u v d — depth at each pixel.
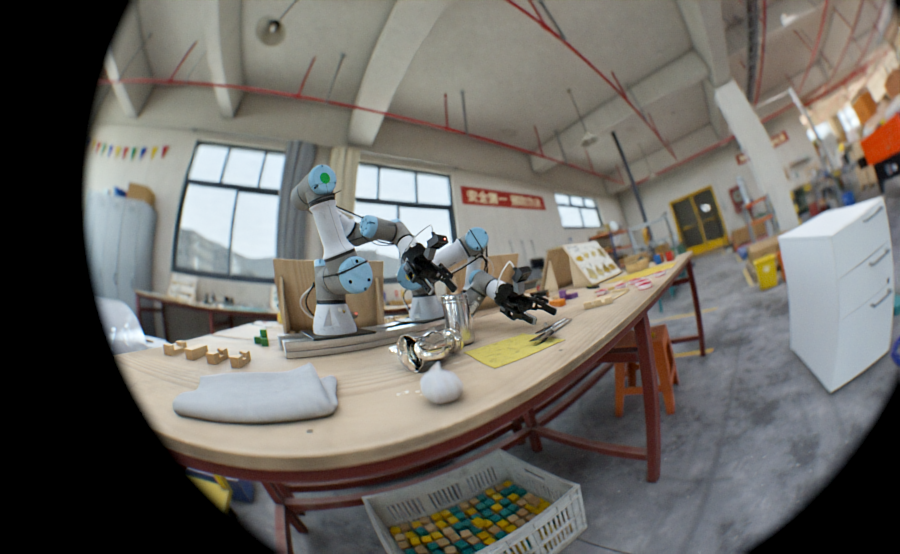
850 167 1.249
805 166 3.897
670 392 0.767
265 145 2.192
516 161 5.740
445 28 2.529
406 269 0.555
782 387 0.378
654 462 0.377
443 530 0.200
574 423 0.932
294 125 2.582
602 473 0.486
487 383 0.266
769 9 1.772
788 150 4.407
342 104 2.249
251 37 1.401
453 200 4.190
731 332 1.196
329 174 0.482
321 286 0.485
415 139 4.056
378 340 0.527
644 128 5.853
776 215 2.405
